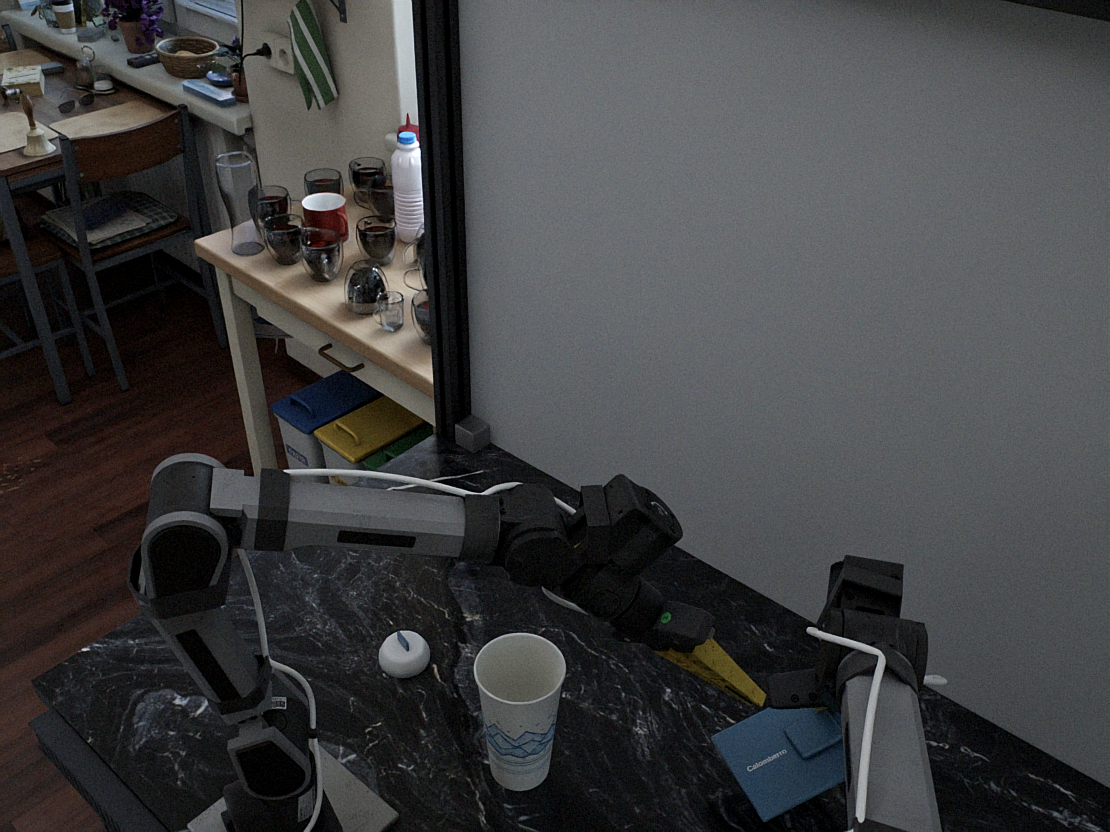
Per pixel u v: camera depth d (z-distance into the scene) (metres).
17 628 2.423
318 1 2.435
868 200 0.991
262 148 2.888
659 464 1.348
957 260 0.958
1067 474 0.978
